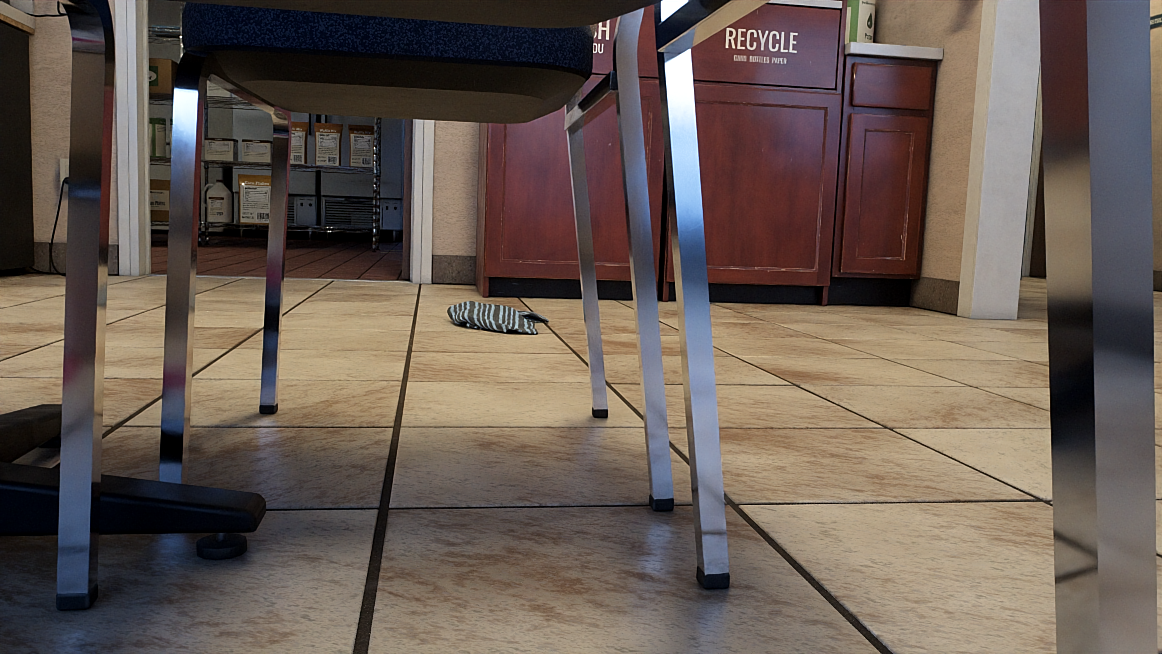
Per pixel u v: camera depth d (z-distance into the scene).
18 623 0.598
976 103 3.027
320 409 1.272
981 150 2.994
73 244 0.592
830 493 0.962
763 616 0.651
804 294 3.349
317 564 0.716
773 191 3.233
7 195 3.149
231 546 0.721
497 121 1.149
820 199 3.258
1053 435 0.281
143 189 3.500
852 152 3.248
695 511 0.699
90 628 0.594
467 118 1.128
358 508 0.860
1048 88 0.266
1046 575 0.751
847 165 3.262
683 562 0.750
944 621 0.654
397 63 0.838
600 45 3.097
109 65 0.592
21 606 0.623
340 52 0.825
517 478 0.972
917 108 3.268
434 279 3.646
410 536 0.787
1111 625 0.271
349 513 0.840
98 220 0.593
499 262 3.105
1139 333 0.262
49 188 3.400
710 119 3.169
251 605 0.637
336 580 0.686
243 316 2.323
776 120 3.206
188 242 0.800
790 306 3.248
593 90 0.956
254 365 1.607
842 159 3.267
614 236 3.163
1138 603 0.272
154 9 8.833
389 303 2.818
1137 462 0.266
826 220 3.267
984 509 0.926
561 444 1.127
